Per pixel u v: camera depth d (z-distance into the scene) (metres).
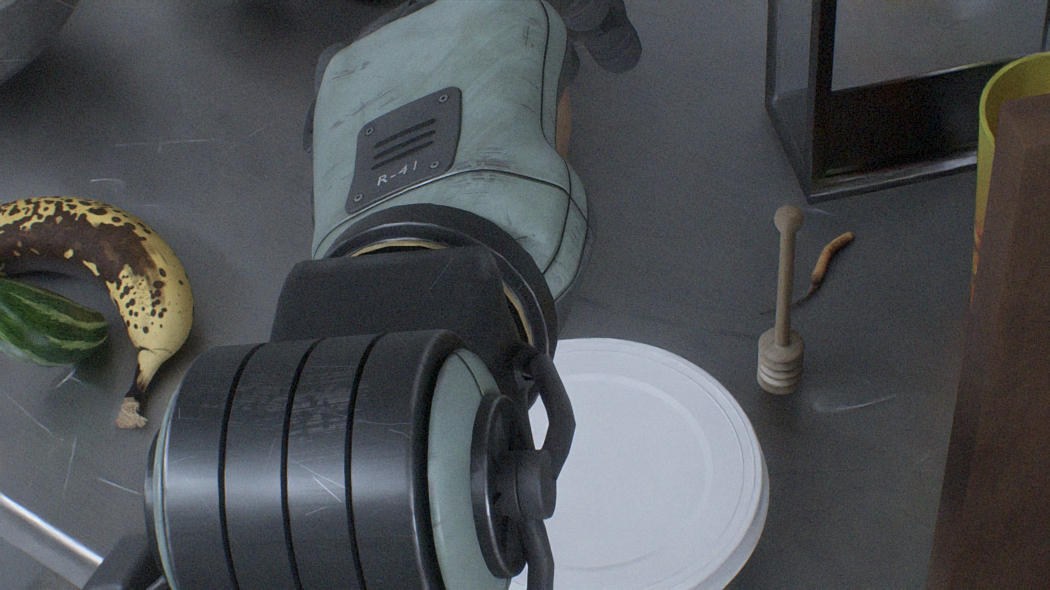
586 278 1.014
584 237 0.571
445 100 0.598
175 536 0.452
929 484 0.926
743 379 0.969
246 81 1.116
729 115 1.081
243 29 1.143
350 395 0.452
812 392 0.962
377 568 0.444
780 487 0.929
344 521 0.443
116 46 1.140
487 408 0.463
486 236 0.539
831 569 0.899
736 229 1.030
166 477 0.454
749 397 0.962
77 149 1.089
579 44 1.122
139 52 1.136
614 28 0.716
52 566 0.956
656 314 0.997
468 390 0.462
